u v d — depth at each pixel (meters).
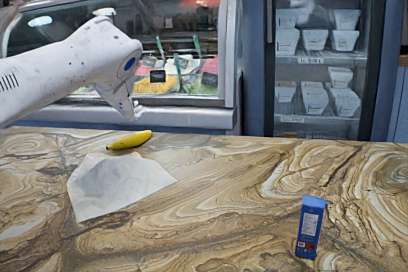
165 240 0.521
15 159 0.866
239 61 1.295
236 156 0.824
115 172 0.678
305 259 0.458
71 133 1.059
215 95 1.328
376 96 1.130
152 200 0.642
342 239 0.492
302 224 0.436
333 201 0.600
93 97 1.345
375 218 0.535
